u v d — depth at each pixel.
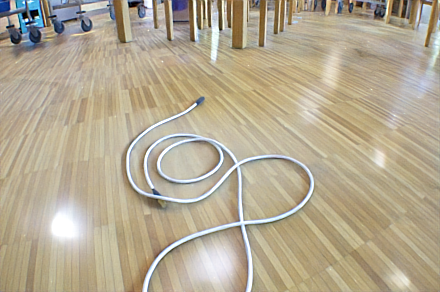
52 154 0.428
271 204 0.326
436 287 0.186
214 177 0.377
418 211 0.286
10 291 0.197
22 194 0.333
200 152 0.433
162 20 2.255
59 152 0.434
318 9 3.978
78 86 0.748
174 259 0.257
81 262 0.245
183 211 0.319
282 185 0.357
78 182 0.364
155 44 1.247
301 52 1.059
